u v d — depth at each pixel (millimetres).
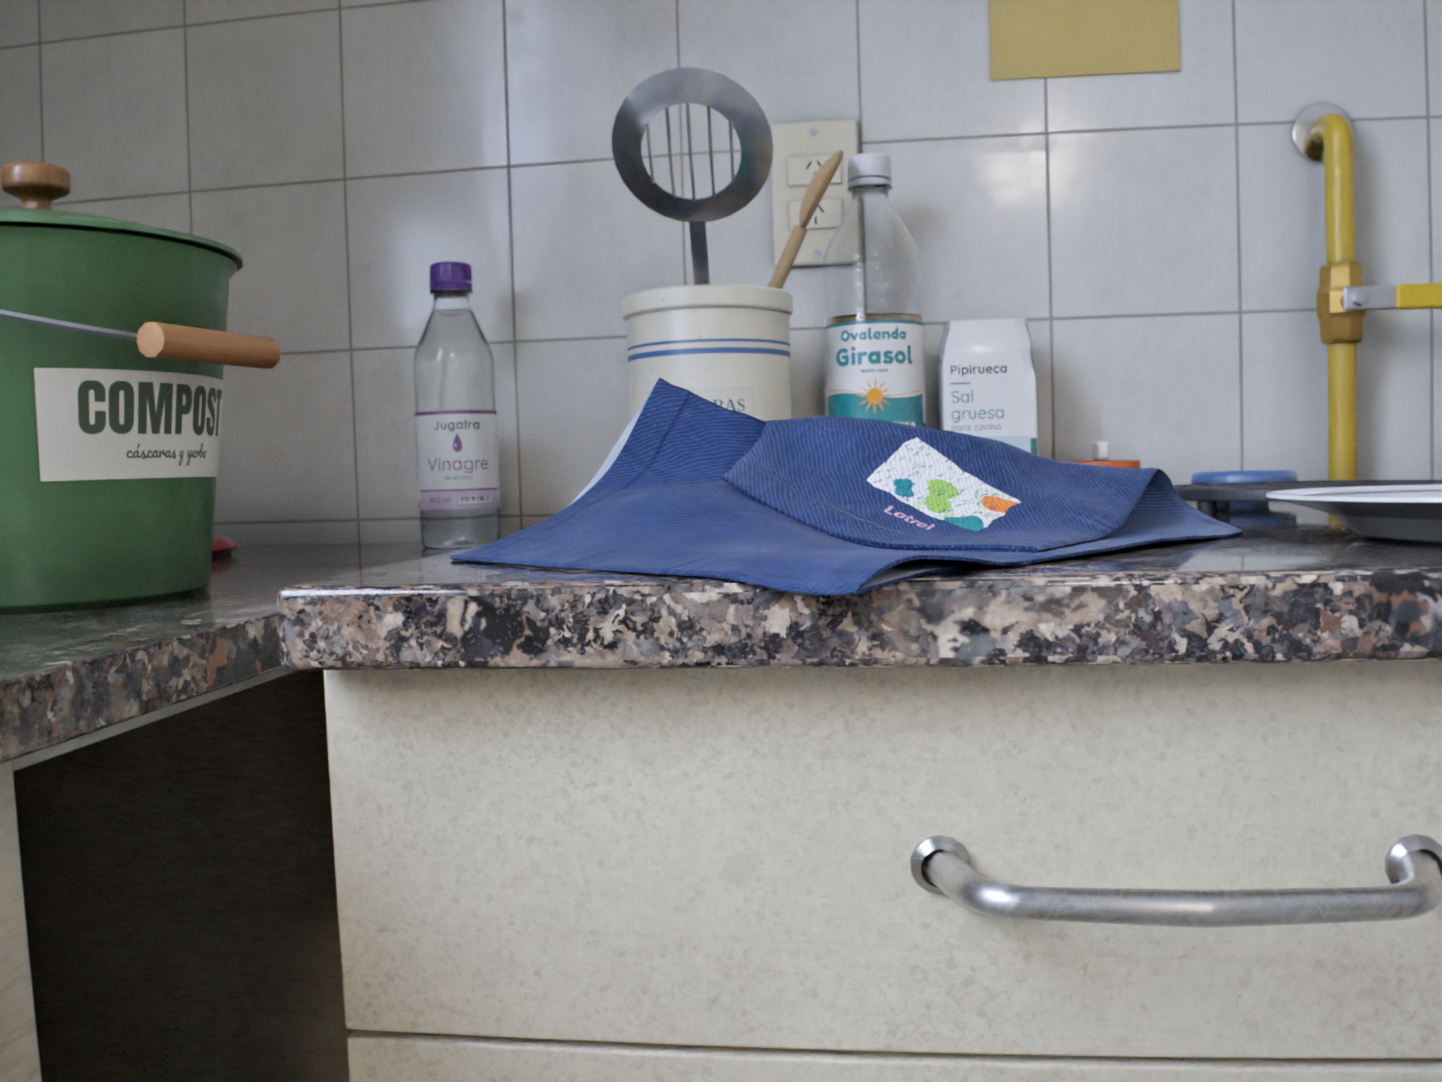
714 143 995
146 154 1063
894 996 420
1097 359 964
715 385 823
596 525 493
